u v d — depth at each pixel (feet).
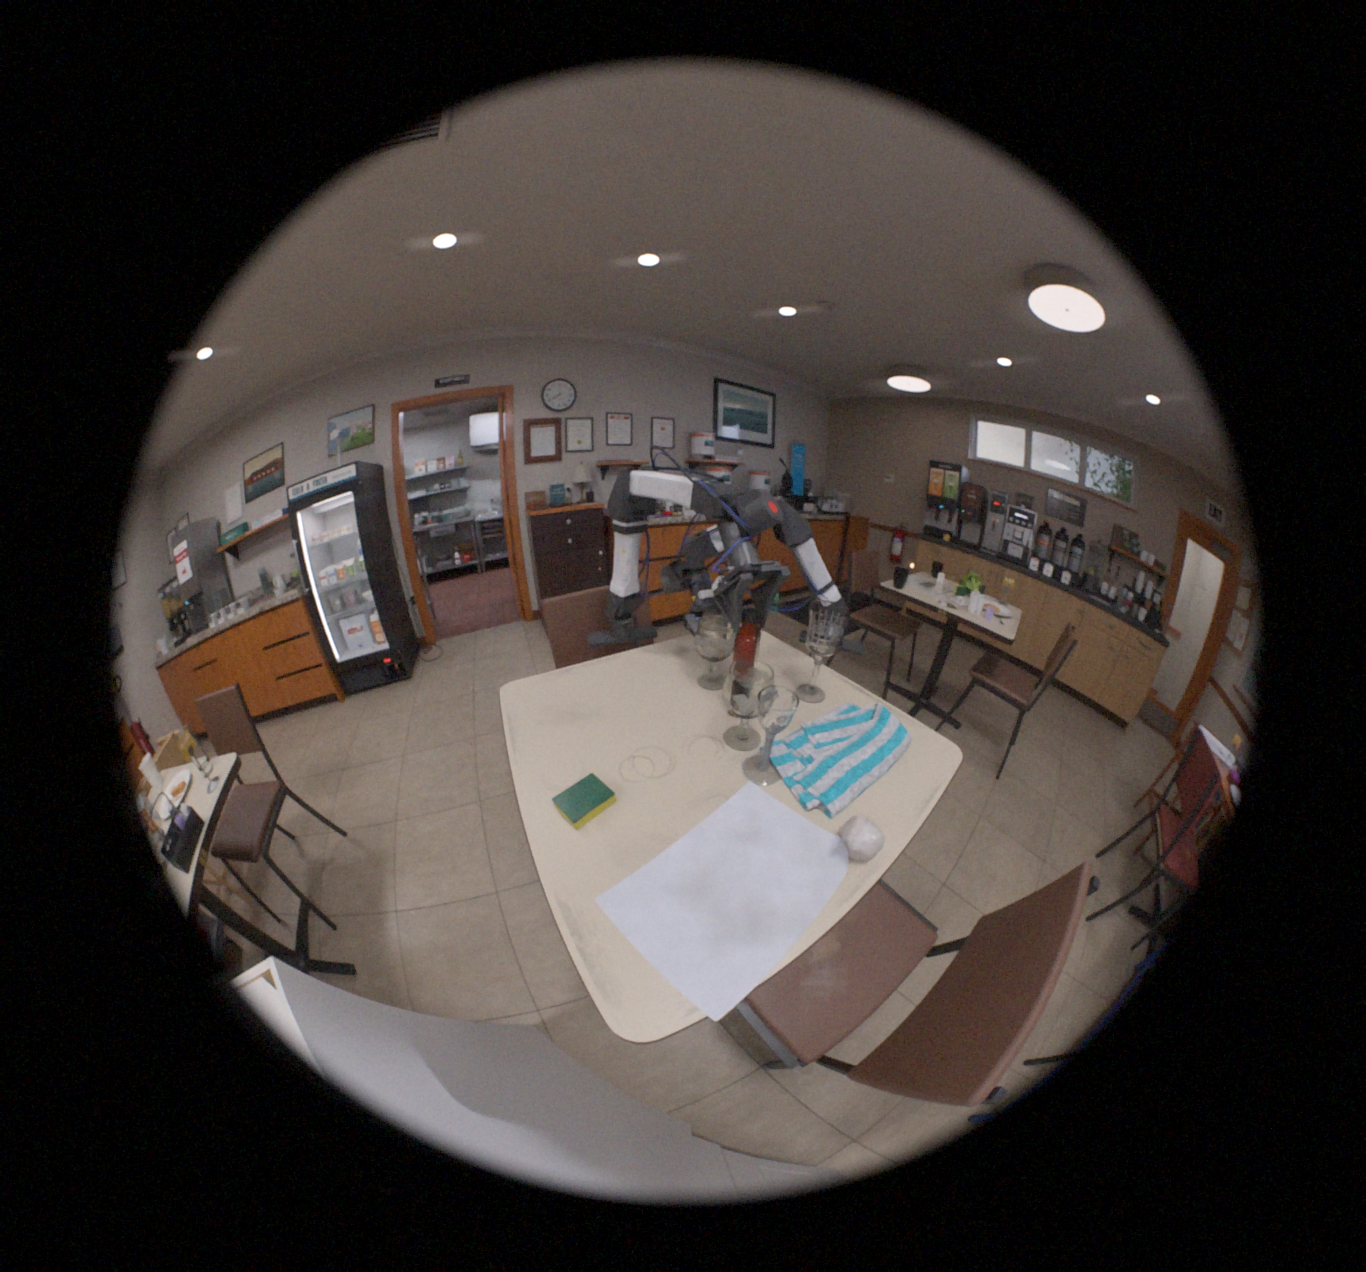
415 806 3.330
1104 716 3.955
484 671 6.734
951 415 7.698
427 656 7.176
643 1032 0.512
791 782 1.558
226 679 2.355
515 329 5.420
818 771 1.558
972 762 4.121
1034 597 5.901
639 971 0.740
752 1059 1.094
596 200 1.695
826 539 11.184
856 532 11.958
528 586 8.861
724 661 2.722
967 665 7.035
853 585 6.041
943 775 1.476
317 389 3.020
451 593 11.836
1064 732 4.062
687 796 1.525
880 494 11.500
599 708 2.141
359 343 2.953
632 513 2.382
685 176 1.332
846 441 11.999
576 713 2.081
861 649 2.849
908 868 2.786
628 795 1.518
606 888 1.055
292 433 3.057
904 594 4.567
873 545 12.495
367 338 2.971
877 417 10.322
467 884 2.551
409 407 5.032
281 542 3.939
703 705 2.199
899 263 2.375
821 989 1.047
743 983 0.693
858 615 6.164
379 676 5.582
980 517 7.163
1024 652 6.409
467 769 4.188
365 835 2.580
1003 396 5.601
